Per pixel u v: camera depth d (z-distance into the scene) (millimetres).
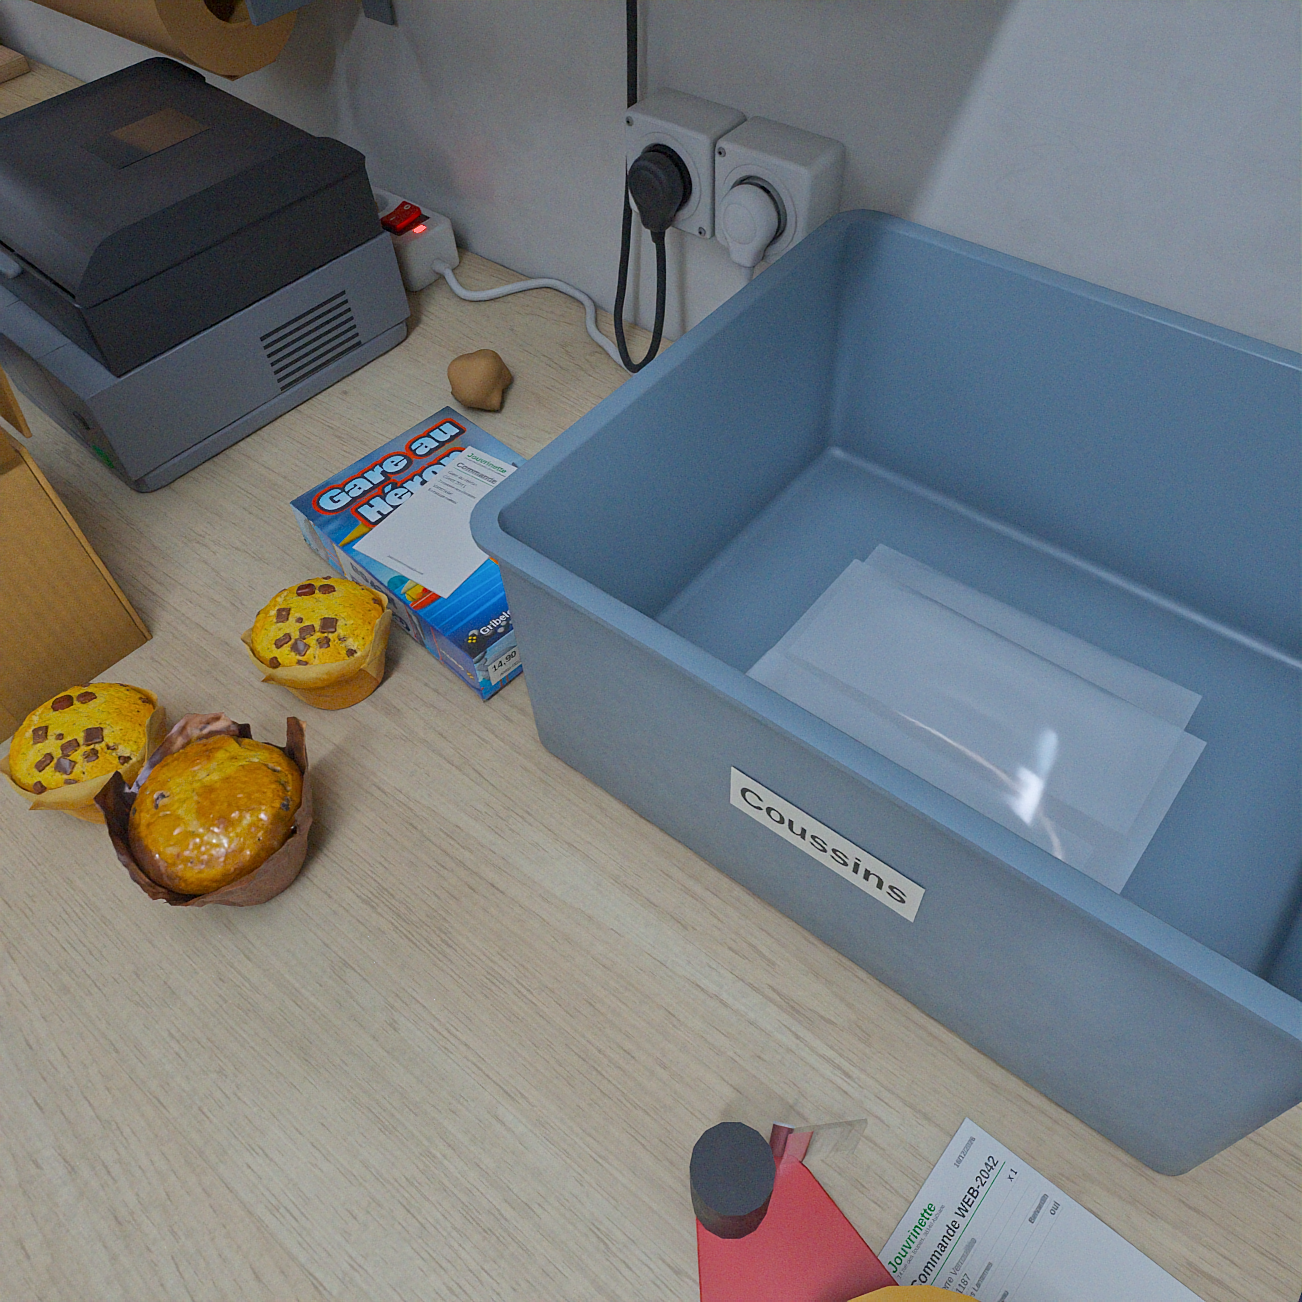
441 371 781
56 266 622
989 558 634
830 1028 467
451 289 848
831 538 650
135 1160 446
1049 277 528
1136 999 348
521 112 746
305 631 543
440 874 523
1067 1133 436
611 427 478
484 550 430
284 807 483
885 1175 429
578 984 485
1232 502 539
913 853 380
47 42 1138
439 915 510
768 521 662
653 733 458
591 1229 422
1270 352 483
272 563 664
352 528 621
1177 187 499
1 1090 467
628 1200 428
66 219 624
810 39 570
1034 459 601
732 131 611
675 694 421
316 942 504
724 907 506
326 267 717
